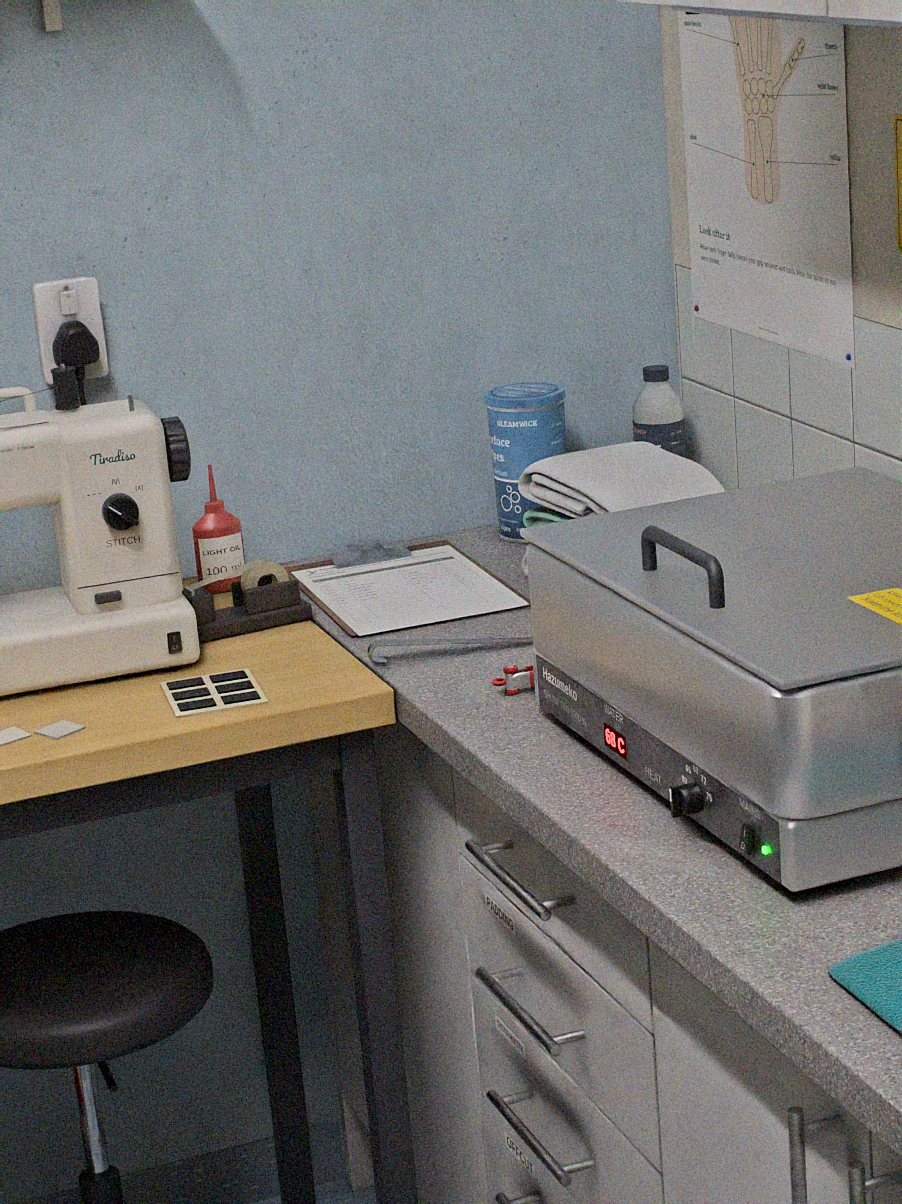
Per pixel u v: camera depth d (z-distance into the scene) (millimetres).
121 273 3011
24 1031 2744
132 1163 3323
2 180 2931
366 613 2918
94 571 2741
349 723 2653
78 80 2933
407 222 3126
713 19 3036
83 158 2959
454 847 2705
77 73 2931
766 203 2993
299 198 3068
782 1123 2015
